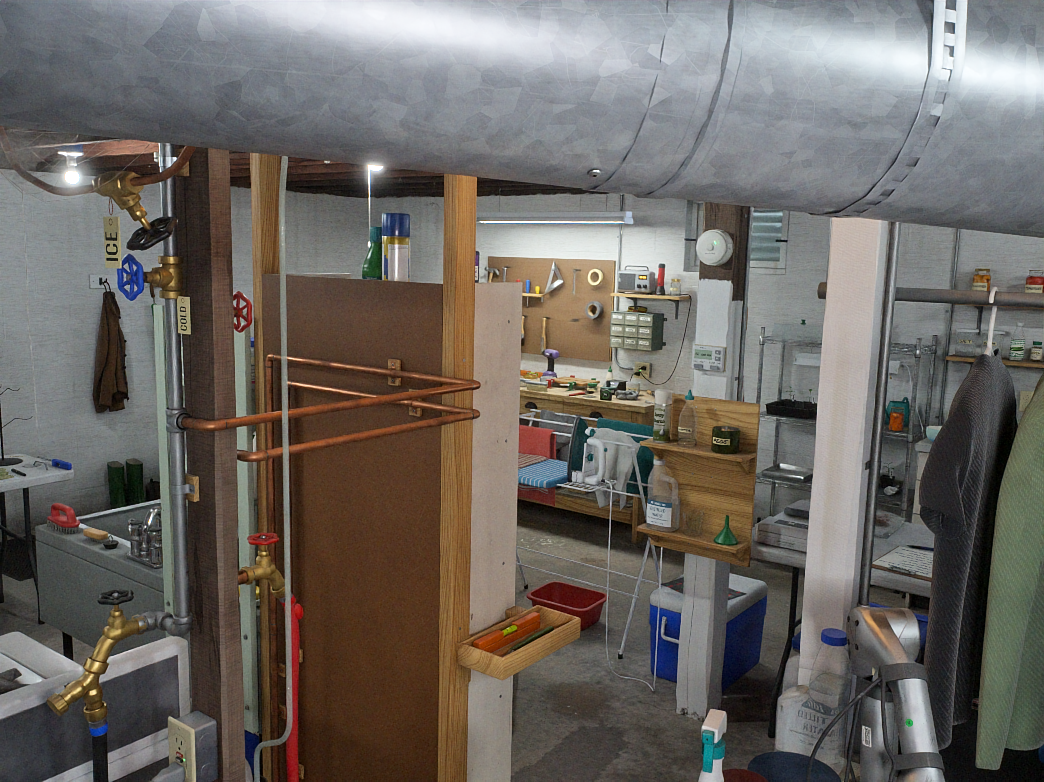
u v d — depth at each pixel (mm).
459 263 1937
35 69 456
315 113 505
